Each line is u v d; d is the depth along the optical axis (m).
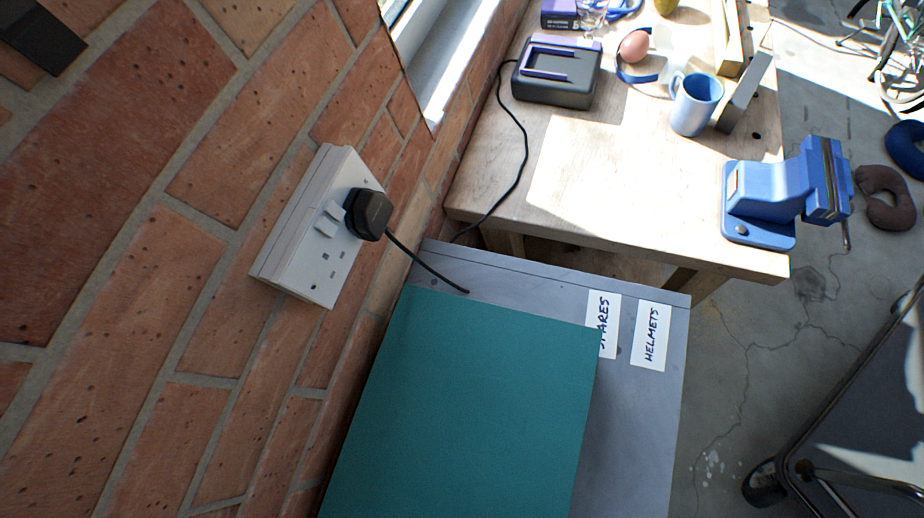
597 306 0.563
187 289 0.247
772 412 1.291
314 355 0.406
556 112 0.754
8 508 0.158
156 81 0.200
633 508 0.452
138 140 0.198
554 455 0.416
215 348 0.279
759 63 0.697
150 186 0.212
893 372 1.057
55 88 0.154
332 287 0.363
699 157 0.697
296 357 0.376
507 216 0.656
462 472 0.411
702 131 0.714
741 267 0.604
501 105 0.761
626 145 0.713
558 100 0.735
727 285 1.497
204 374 0.274
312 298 0.337
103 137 0.179
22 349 0.160
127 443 0.220
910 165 1.639
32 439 0.165
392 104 0.456
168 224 0.226
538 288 0.579
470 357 0.465
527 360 0.462
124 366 0.211
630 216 0.648
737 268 0.608
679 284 0.853
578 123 0.740
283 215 0.319
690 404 1.316
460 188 0.684
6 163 0.142
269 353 0.337
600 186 0.676
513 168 0.699
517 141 0.726
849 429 1.000
